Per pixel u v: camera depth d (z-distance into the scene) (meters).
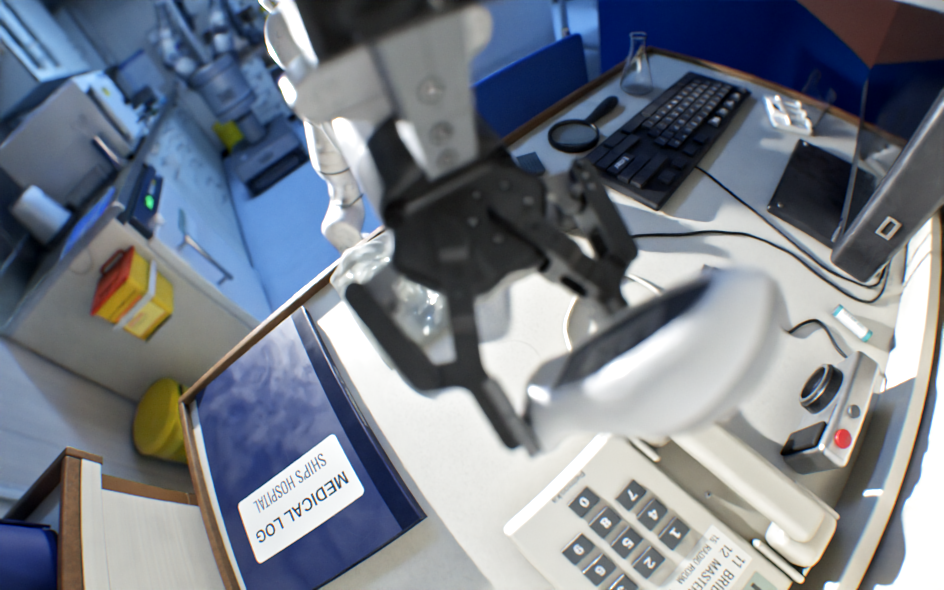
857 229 0.171
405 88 0.097
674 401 0.084
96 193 0.949
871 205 0.154
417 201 0.156
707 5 0.786
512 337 0.350
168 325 0.917
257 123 2.181
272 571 0.233
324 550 0.242
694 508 0.181
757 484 0.153
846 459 0.143
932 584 0.065
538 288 0.377
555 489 0.220
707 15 0.811
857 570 0.106
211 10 1.639
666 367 0.083
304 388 0.353
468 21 0.122
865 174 0.186
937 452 0.110
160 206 0.936
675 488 0.194
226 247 1.393
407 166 0.139
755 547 0.150
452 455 0.291
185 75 1.687
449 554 0.237
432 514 0.261
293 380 0.363
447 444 0.299
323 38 0.062
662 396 0.085
